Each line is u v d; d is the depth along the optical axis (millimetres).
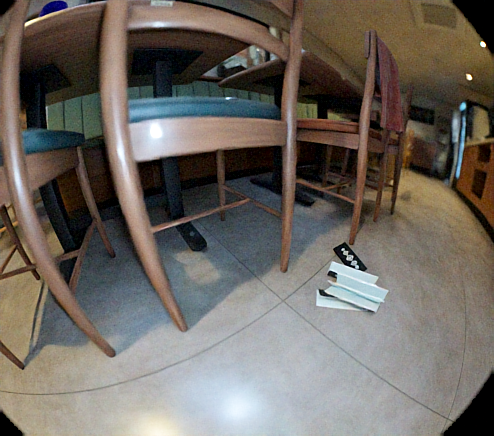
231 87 982
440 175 2273
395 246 540
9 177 95
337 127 495
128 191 203
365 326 292
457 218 676
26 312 238
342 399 159
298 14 201
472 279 223
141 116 211
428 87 1589
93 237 664
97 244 617
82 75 361
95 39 205
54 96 397
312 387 201
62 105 685
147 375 225
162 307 387
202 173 1200
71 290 207
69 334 251
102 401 142
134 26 119
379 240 593
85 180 404
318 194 1091
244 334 327
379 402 119
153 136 210
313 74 619
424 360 140
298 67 280
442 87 1195
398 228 659
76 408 98
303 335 310
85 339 257
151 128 204
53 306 305
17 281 322
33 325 217
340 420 121
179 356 275
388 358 197
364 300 330
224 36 349
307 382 212
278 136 342
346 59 2198
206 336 323
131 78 569
